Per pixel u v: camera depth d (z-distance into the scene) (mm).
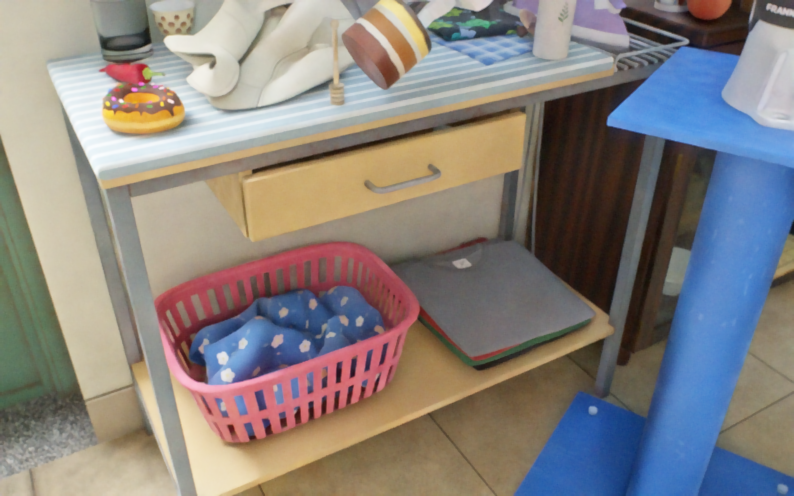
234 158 885
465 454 1512
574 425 1564
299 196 954
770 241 969
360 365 1270
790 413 1612
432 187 1064
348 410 1336
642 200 1369
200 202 1390
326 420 1315
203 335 1372
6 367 1564
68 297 1345
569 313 1470
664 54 1227
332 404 1299
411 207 1666
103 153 831
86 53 1160
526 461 1497
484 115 1147
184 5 1151
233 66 930
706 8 1276
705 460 1215
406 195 1046
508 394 1662
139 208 1332
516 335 1417
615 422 1572
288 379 1191
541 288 1543
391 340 1280
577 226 1700
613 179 1554
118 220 860
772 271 1009
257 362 1265
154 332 960
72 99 973
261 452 1251
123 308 1369
